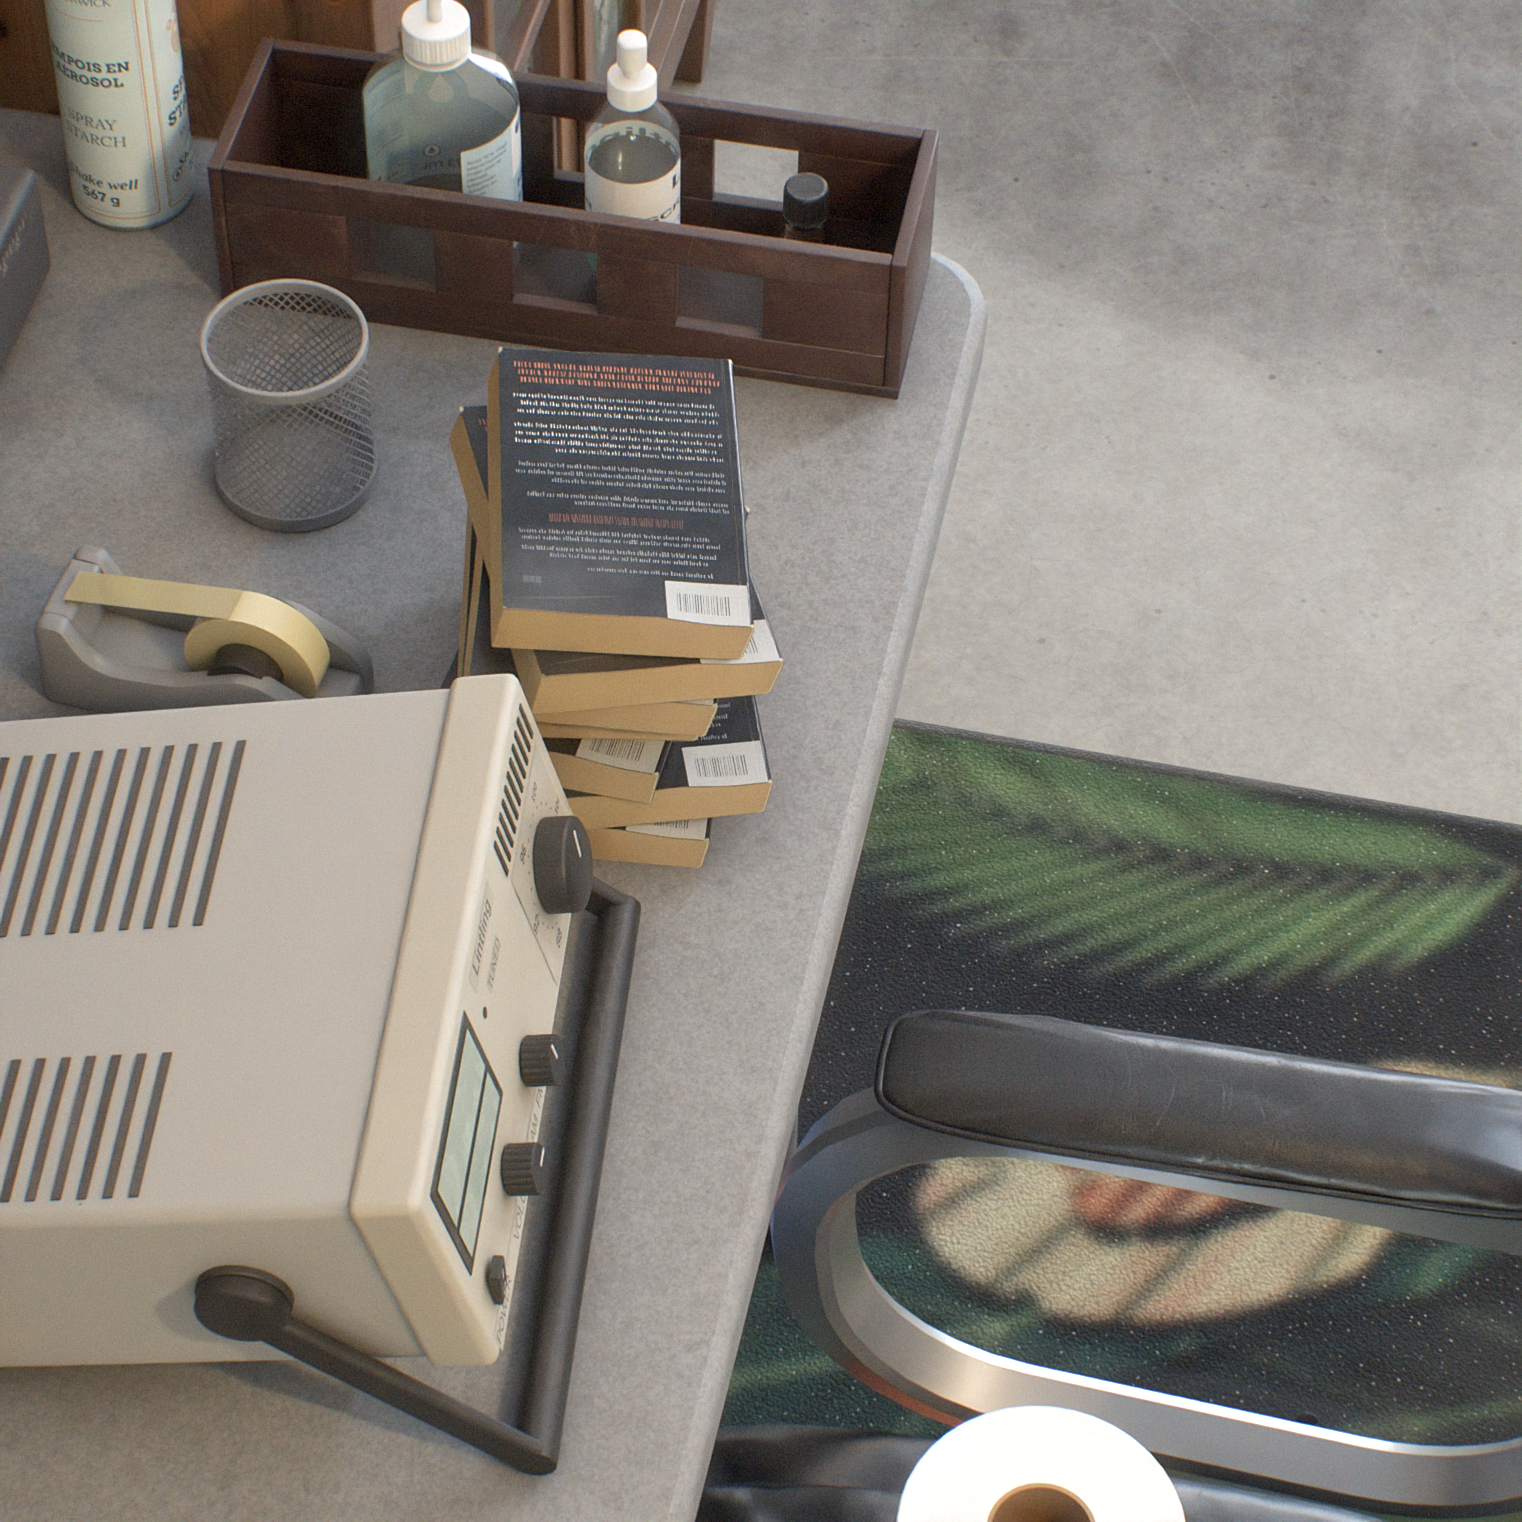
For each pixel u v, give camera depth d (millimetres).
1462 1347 2566
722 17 3396
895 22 3397
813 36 3383
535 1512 1649
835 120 2058
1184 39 3391
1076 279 3199
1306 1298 2588
